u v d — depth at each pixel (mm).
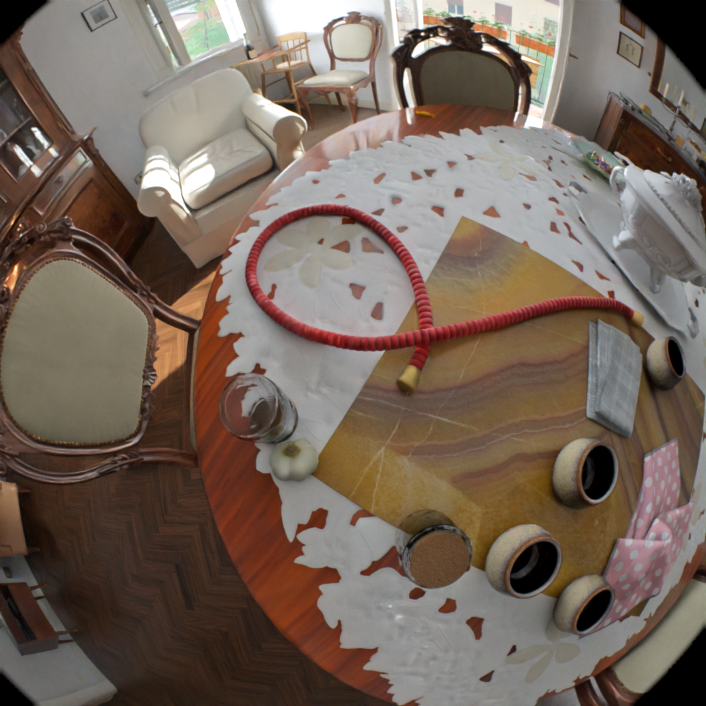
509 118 497
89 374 426
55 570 913
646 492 175
